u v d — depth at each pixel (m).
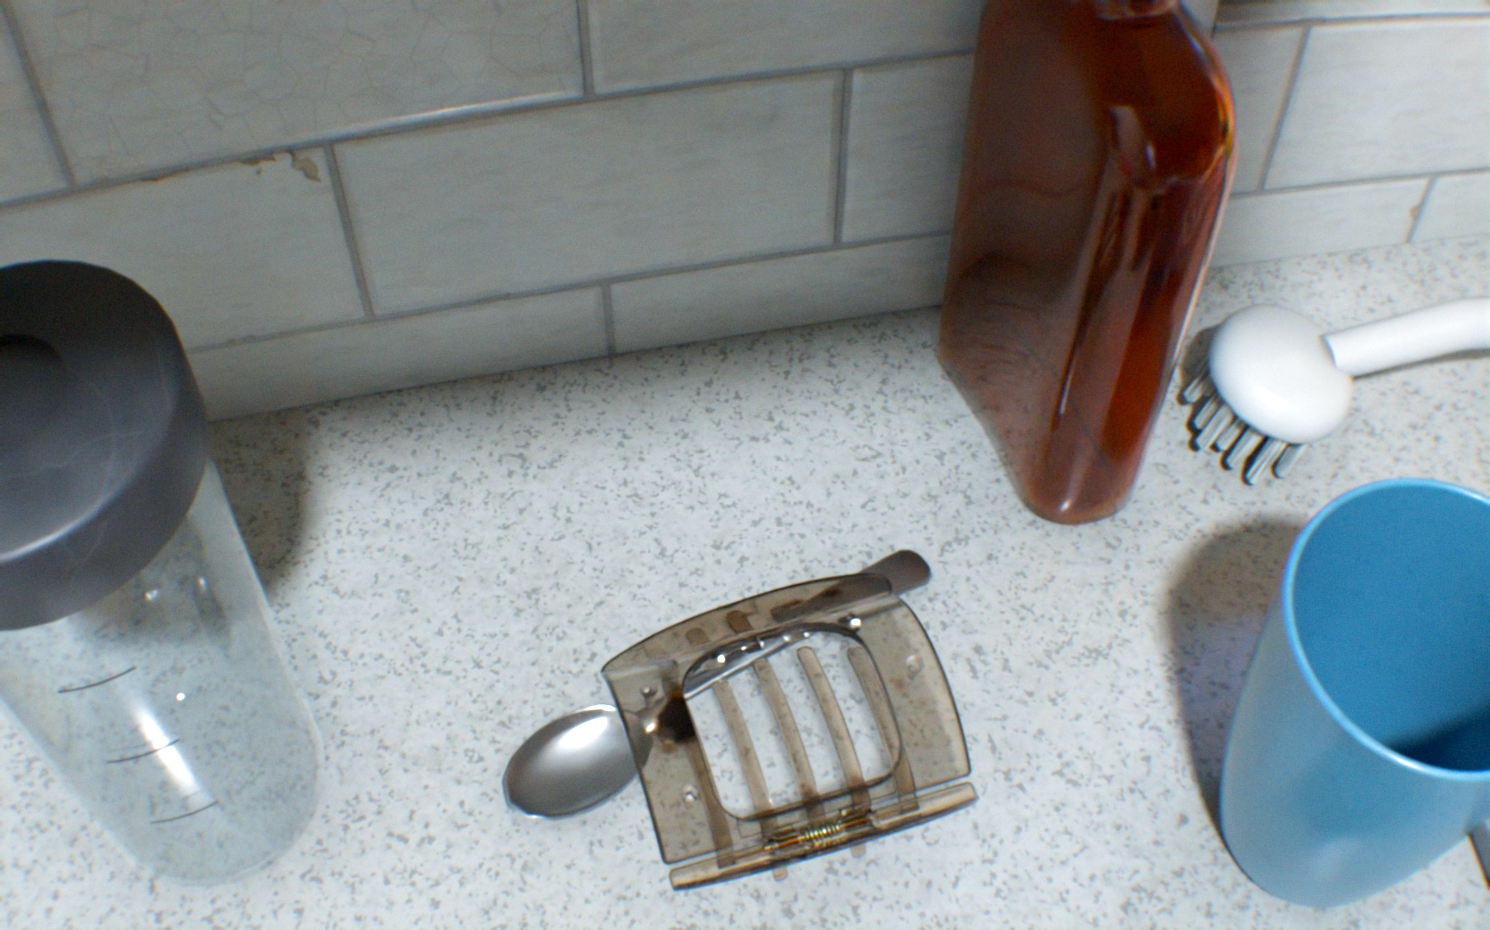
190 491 0.332
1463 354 0.560
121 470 0.311
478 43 0.445
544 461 0.540
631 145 0.487
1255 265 0.585
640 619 0.504
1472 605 0.408
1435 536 0.401
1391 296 0.576
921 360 0.561
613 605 0.507
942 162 0.517
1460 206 0.578
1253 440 0.511
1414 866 0.393
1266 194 0.555
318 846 0.462
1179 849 0.455
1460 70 0.517
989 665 0.492
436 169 0.480
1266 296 0.576
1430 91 0.524
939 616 0.502
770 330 0.570
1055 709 0.482
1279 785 0.390
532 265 0.521
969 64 0.484
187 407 0.328
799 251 0.539
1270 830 0.407
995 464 0.535
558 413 0.551
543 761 0.474
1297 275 0.582
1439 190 0.569
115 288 0.338
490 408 0.553
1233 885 0.447
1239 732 0.410
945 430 0.543
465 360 0.552
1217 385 0.508
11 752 0.479
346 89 0.449
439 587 0.512
